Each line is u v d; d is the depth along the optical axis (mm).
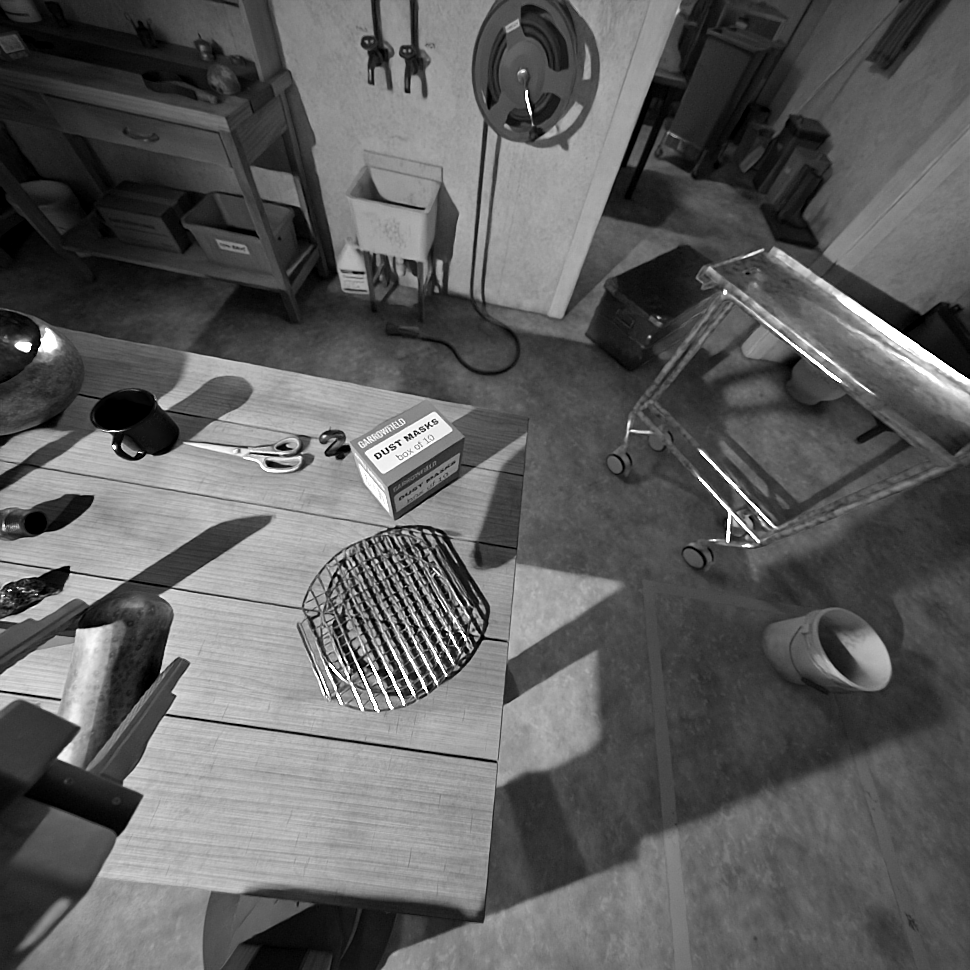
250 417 705
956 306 1796
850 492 1950
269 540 598
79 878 160
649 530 1678
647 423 1637
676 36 2614
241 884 412
